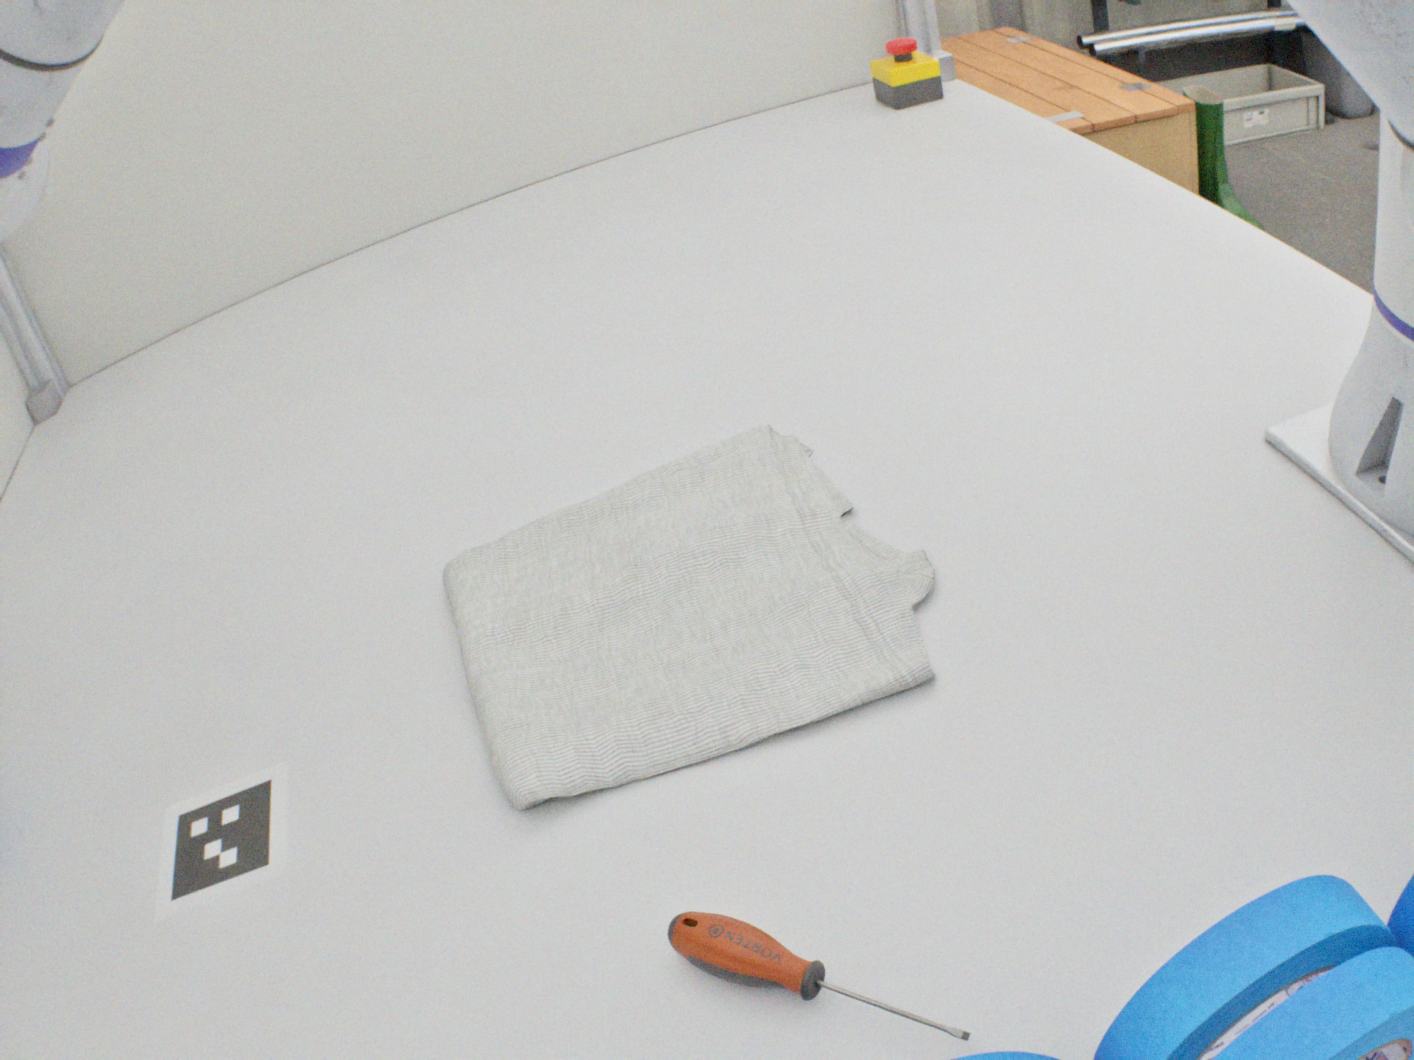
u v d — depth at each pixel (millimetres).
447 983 536
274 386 1095
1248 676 590
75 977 569
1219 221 989
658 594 698
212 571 854
